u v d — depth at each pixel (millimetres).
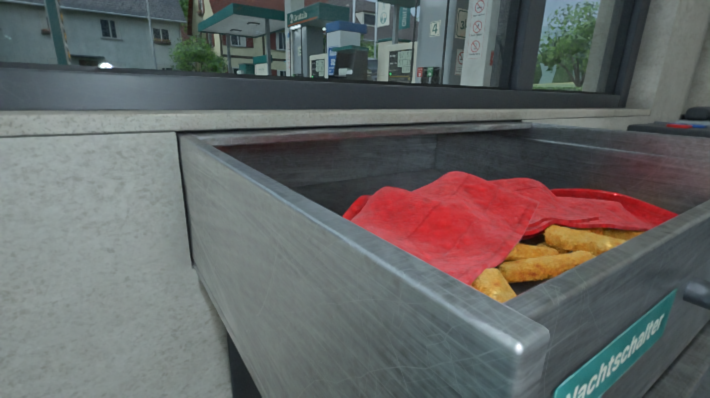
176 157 361
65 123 306
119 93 374
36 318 329
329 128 453
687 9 1000
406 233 353
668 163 496
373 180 728
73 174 318
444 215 363
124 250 356
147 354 395
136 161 342
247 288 223
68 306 341
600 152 563
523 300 109
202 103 421
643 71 1040
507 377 71
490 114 627
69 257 332
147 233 364
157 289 383
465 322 78
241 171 205
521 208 387
